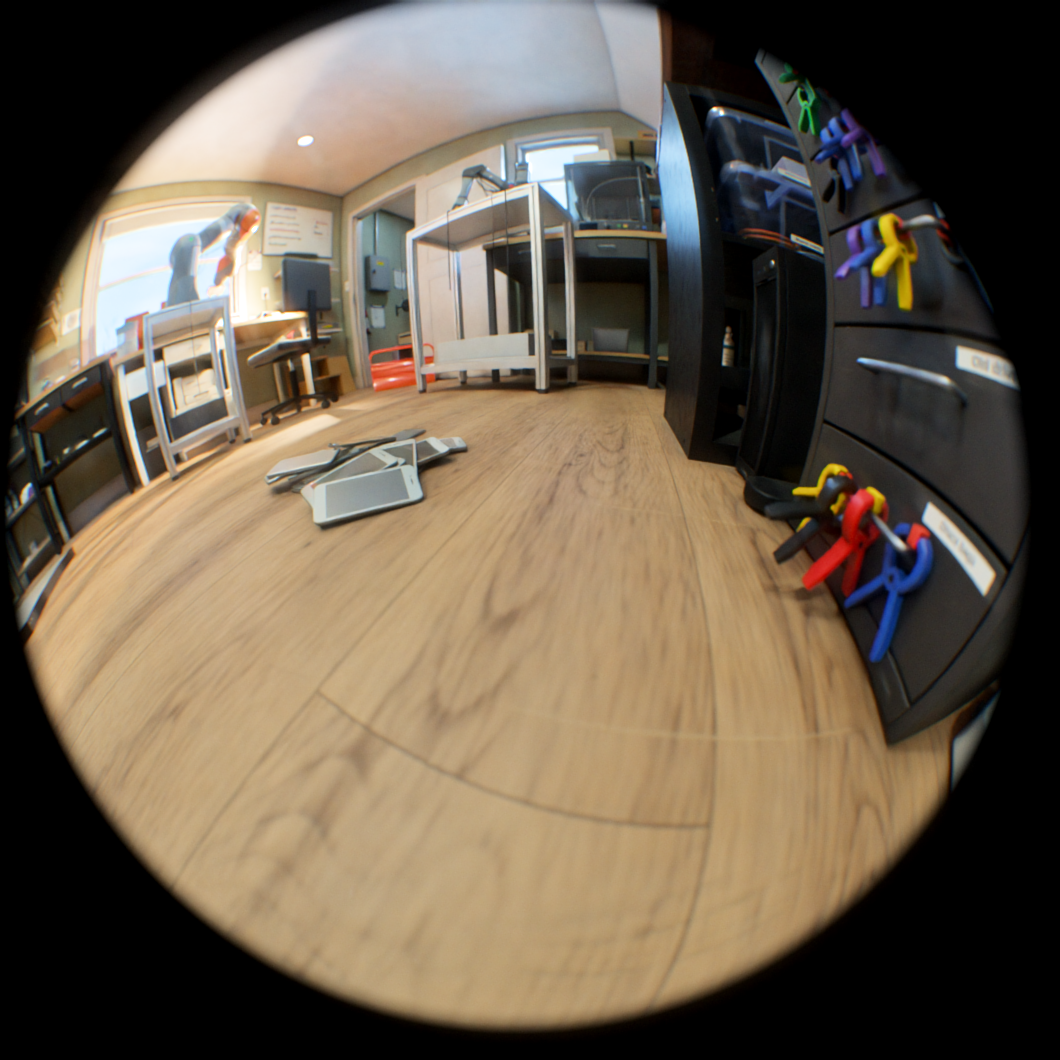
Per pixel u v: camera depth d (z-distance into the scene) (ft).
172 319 1.370
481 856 0.212
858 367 0.378
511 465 1.414
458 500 1.117
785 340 0.752
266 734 0.313
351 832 0.210
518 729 0.401
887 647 0.228
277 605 0.617
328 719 0.381
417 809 0.270
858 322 0.322
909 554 0.212
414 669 0.503
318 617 0.600
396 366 6.513
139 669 0.260
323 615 0.607
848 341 0.392
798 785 0.184
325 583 0.710
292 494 1.274
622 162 2.528
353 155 3.324
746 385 2.236
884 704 0.175
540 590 0.692
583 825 0.251
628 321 5.665
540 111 2.748
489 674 0.499
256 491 1.367
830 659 0.363
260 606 0.604
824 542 0.586
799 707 0.310
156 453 2.693
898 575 0.235
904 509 0.255
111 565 0.577
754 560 0.707
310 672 0.463
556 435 1.858
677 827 0.215
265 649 0.487
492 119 3.060
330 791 0.263
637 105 1.850
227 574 0.704
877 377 0.307
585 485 1.190
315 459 1.368
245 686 0.387
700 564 0.725
